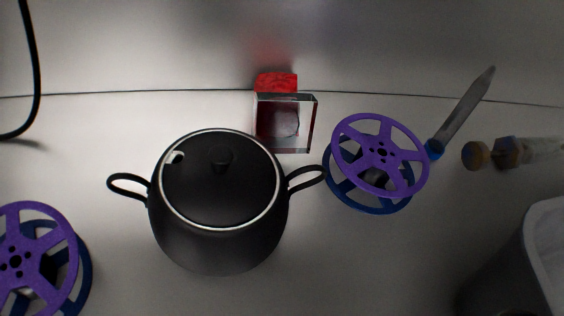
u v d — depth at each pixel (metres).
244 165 0.213
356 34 0.323
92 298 0.209
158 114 0.317
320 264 0.261
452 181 0.340
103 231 0.240
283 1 0.281
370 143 0.304
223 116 0.331
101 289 0.215
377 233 0.287
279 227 0.222
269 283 0.245
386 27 0.321
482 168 0.328
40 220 0.229
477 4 0.309
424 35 0.335
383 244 0.282
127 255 0.234
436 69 0.379
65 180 0.256
